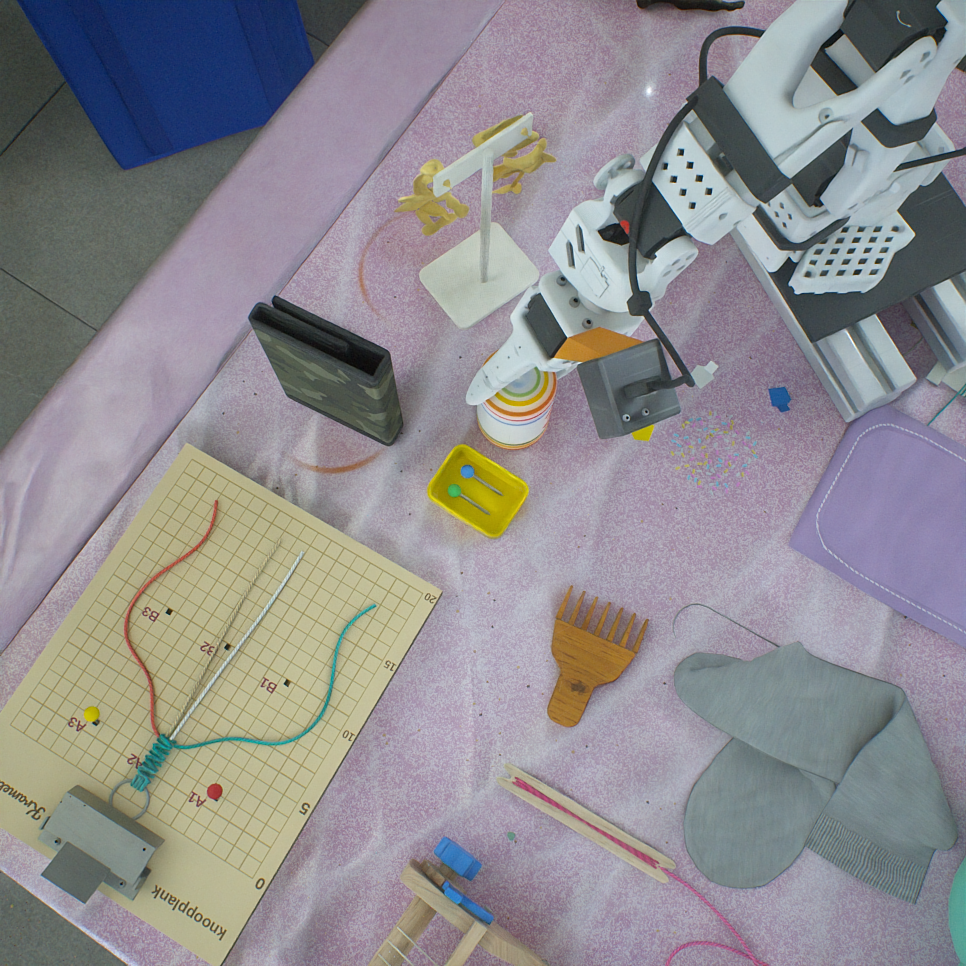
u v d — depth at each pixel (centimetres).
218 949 60.2
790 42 46.9
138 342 71.6
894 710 65.5
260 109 159.4
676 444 70.3
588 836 63.1
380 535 68.3
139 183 158.9
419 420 70.5
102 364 71.1
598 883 62.8
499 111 77.0
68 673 64.2
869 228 67.7
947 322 69.0
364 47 78.2
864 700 65.7
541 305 57.2
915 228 69.5
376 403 61.2
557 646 66.1
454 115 76.8
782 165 47.7
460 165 57.3
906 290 68.3
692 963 61.7
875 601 67.7
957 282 69.9
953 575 68.0
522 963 59.2
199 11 136.0
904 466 69.8
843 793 63.4
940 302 68.9
